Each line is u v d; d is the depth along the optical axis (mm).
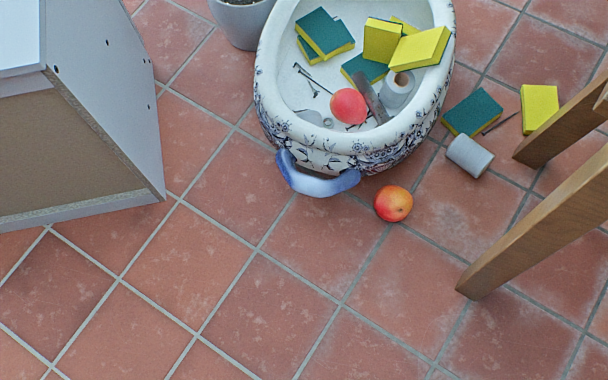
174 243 1050
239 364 959
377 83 1115
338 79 1125
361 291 990
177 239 1053
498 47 1164
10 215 1043
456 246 1008
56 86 674
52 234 1075
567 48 1150
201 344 975
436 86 921
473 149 1015
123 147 866
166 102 1171
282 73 1131
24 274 1048
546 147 969
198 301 1005
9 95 673
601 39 1152
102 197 1043
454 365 931
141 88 1064
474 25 1189
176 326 990
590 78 1121
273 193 1074
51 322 1010
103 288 1027
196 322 991
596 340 931
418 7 1131
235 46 1205
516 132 1086
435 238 1017
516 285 974
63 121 776
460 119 1080
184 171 1106
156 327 992
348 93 1026
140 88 1056
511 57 1152
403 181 1064
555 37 1162
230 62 1198
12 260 1061
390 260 1008
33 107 731
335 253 1020
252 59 1197
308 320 977
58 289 1032
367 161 935
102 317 1006
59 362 981
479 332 949
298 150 953
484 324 953
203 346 974
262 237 1043
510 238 687
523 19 1185
